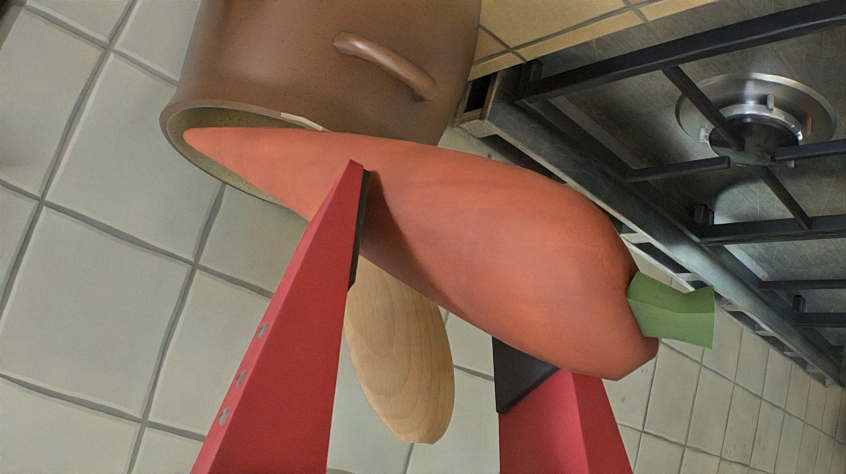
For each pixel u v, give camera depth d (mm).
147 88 385
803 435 1004
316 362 96
